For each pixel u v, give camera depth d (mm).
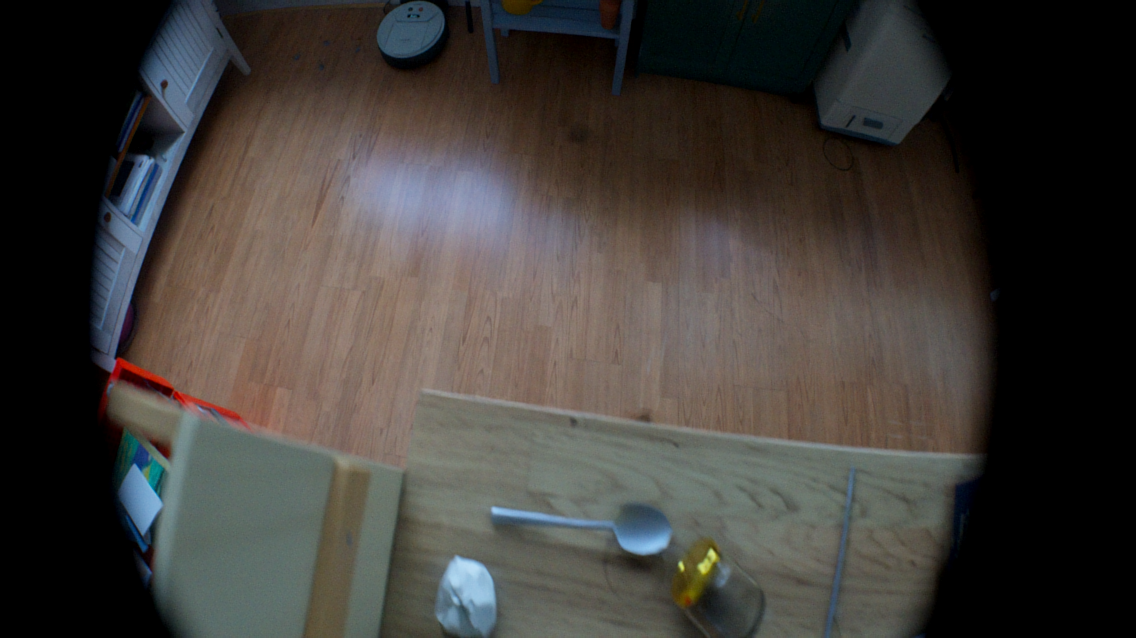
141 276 1502
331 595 223
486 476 385
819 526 364
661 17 1476
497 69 1681
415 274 1473
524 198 1562
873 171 1590
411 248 1505
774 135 1642
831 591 346
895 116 1442
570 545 366
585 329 1401
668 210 1536
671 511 373
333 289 1462
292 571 197
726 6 1392
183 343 1409
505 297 1441
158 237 1556
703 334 1389
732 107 1686
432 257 1493
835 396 1315
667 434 394
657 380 1345
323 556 223
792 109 1686
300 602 206
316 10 1940
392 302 1442
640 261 1474
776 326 1393
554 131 1655
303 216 1559
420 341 1398
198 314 1443
